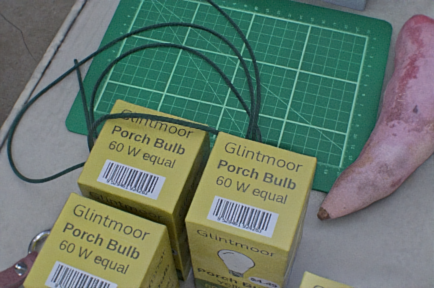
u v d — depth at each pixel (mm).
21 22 1731
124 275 382
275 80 581
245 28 610
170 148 421
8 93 1624
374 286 493
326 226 518
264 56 594
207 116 566
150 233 394
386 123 515
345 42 599
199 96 576
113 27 615
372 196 501
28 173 547
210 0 622
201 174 446
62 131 565
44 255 388
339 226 517
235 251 412
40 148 558
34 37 1705
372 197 502
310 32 606
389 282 494
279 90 576
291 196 403
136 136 425
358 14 618
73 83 589
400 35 561
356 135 553
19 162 552
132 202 408
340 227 517
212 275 462
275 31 607
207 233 403
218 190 406
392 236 512
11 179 545
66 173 516
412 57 532
